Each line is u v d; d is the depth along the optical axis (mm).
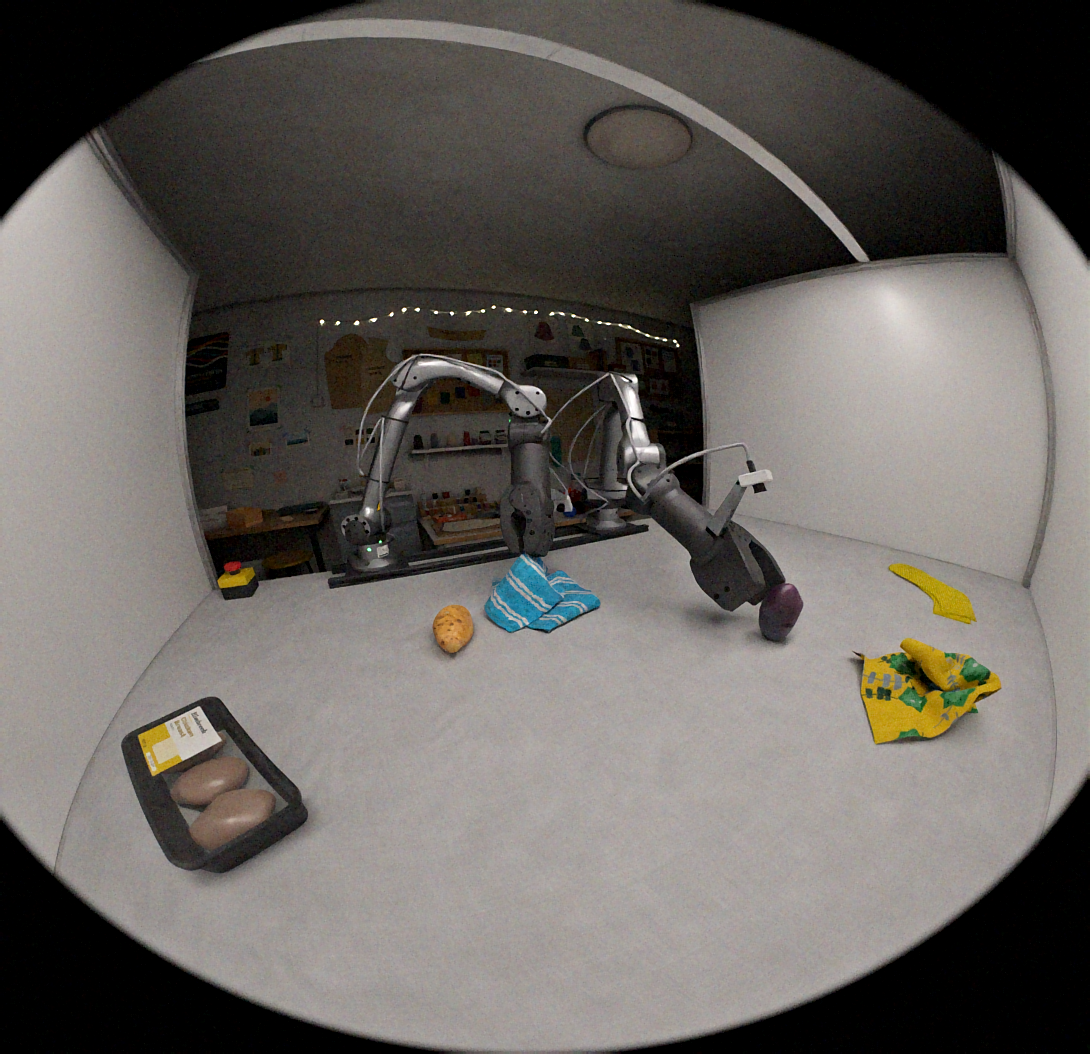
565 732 276
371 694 330
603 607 531
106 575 256
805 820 119
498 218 1041
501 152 581
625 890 102
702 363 1049
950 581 386
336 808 169
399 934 59
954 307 273
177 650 351
